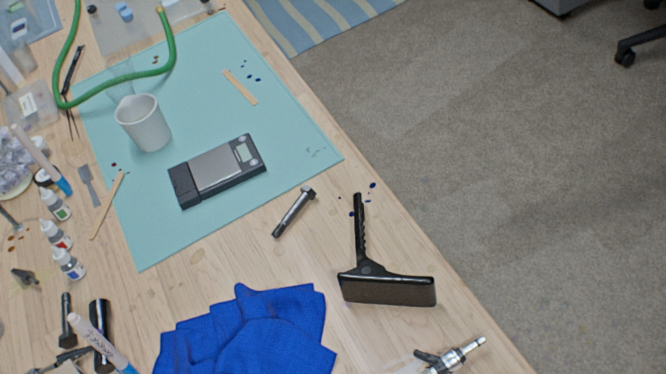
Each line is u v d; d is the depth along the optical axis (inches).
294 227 30.70
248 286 29.11
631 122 68.10
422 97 78.31
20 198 36.97
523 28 81.93
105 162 37.12
